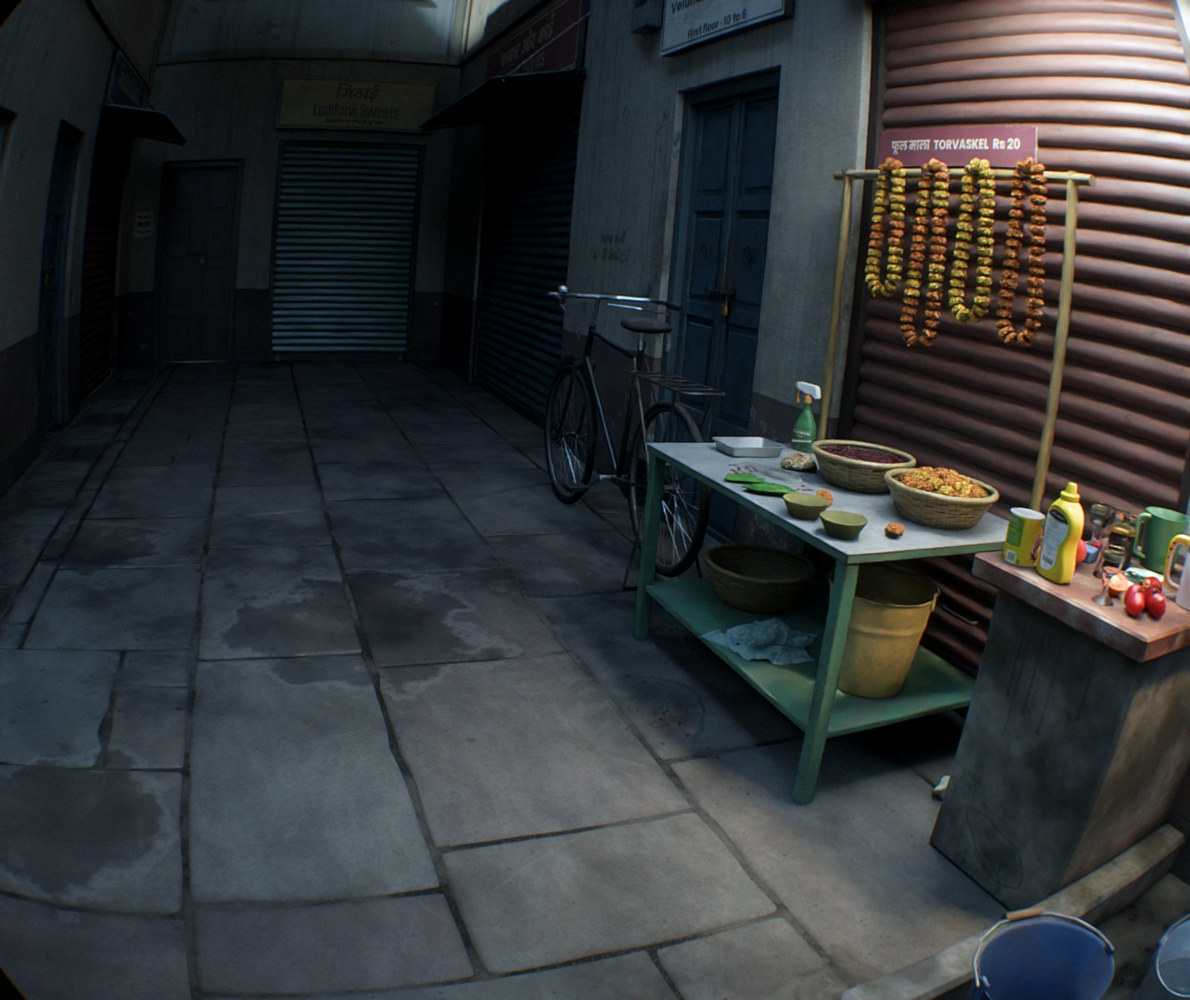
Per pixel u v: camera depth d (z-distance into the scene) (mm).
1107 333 1996
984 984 1068
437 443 5551
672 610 2716
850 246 2927
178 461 4644
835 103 2923
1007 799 1670
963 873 1781
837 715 2115
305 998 1291
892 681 2197
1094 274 2016
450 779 2062
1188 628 1365
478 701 2457
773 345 3410
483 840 1847
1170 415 1827
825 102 2978
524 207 6643
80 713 2043
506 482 4780
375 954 1444
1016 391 2328
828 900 1704
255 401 6497
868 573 2378
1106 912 1489
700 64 3828
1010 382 2350
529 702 2480
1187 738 1585
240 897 1521
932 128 2564
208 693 2291
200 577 3098
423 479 4699
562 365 4470
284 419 5922
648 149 4391
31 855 1412
